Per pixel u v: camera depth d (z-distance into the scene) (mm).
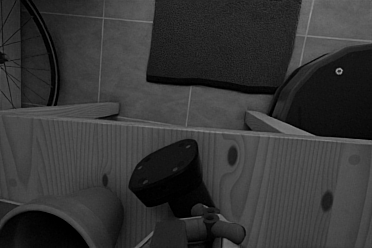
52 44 1010
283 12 880
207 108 988
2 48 988
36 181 302
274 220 262
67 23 1022
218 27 924
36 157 296
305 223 257
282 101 741
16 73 1073
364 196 243
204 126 1003
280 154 249
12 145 299
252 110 961
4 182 310
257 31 905
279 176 253
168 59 974
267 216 262
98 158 283
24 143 296
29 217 221
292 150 246
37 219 233
